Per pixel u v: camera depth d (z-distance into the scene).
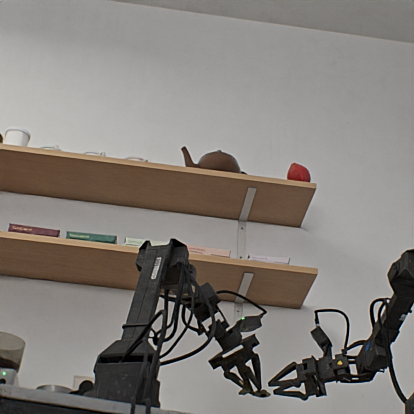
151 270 1.445
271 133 2.659
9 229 2.173
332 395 2.180
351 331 2.295
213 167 2.327
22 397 0.975
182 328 2.231
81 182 2.332
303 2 2.854
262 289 2.220
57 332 2.176
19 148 2.226
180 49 2.815
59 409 0.981
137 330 1.329
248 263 2.119
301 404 2.154
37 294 2.230
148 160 2.332
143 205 2.414
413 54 2.955
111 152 2.531
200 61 2.796
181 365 2.171
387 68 2.897
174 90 2.707
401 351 2.280
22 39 2.743
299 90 2.782
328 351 1.782
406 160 2.671
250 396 2.148
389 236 2.493
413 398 1.374
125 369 1.257
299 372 1.723
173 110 2.658
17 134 2.285
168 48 2.810
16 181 2.348
